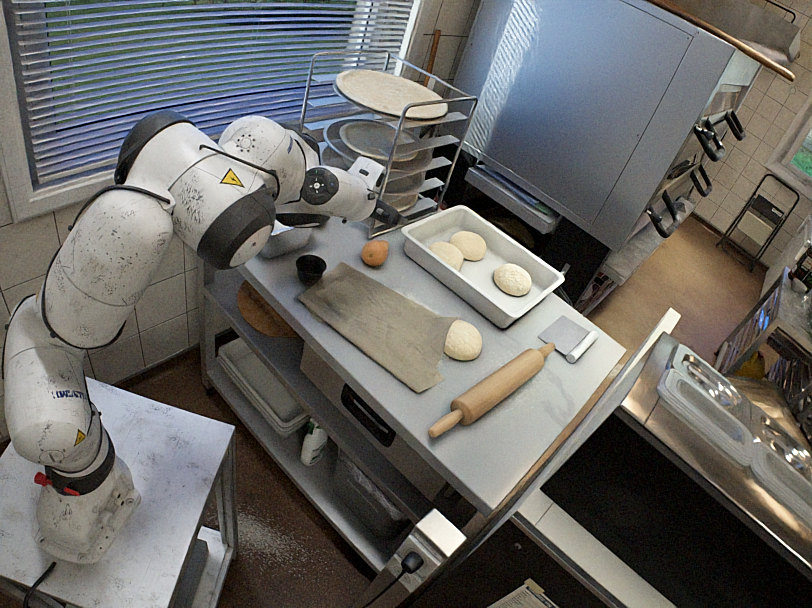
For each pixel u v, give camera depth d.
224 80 1.285
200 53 1.174
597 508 0.656
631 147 1.596
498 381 1.044
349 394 1.078
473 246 1.419
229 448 0.949
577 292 1.963
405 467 1.048
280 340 1.398
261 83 1.383
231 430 0.949
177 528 0.776
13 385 0.489
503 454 0.983
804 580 0.465
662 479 0.567
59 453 0.493
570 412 1.117
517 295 1.368
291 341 1.407
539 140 1.819
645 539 0.616
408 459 1.028
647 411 0.595
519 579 0.726
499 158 1.965
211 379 1.731
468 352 1.123
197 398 1.837
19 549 0.645
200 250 0.534
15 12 0.764
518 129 1.859
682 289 3.570
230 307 1.432
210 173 0.520
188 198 0.511
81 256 0.453
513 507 0.826
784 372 2.509
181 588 1.128
